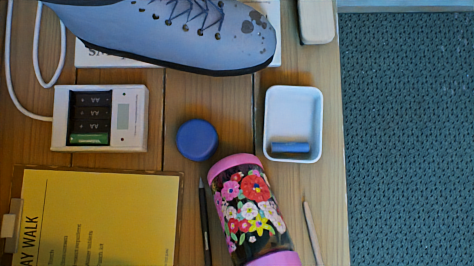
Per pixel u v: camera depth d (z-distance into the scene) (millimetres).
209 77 489
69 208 462
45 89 488
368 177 1213
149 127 480
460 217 1193
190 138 441
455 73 1265
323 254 455
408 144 1229
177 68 464
